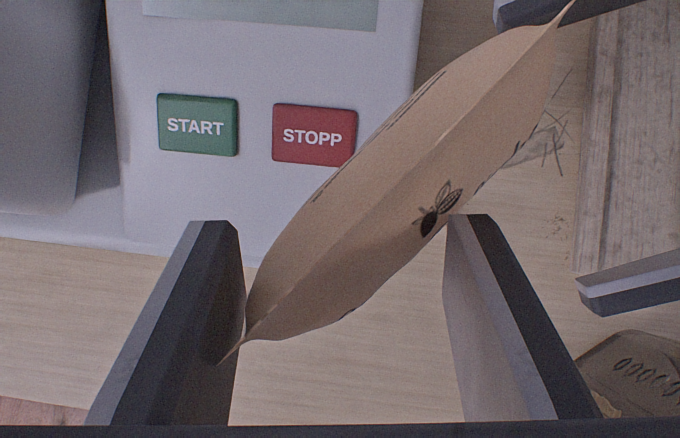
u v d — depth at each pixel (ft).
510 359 0.229
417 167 0.293
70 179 1.061
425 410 1.318
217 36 0.970
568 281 1.306
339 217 0.336
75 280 1.401
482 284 0.280
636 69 1.296
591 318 1.297
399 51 0.944
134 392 0.220
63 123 1.001
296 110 0.991
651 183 1.281
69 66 0.998
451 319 0.354
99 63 1.315
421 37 1.359
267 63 0.979
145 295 1.384
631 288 0.479
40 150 0.946
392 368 1.329
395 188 0.294
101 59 1.315
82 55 1.044
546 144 1.324
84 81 1.076
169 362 0.236
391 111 0.986
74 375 1.390
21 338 1.405
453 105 0.326
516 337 0.242
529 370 0.223
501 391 0.239
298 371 1.346
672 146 1.281
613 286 0.484
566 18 0.528
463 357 0.319
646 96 1.291
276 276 0.352
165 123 1.030
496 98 0.309
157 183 1.096
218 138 1.029
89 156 1.308
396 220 0.333
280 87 0.993
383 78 0.965
